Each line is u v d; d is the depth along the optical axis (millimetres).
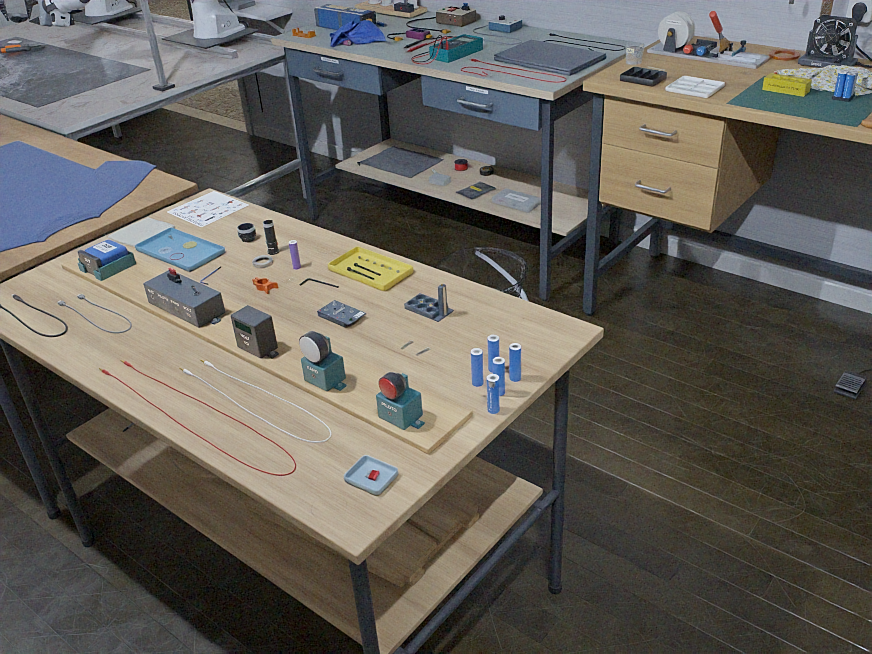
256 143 4620
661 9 2948
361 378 1547
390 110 3990
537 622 2010
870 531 2181
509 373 1534
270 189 4116
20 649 2027
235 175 4278
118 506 2402
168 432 1470
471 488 1880
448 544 1752
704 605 2024
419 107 3867
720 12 2827
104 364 1649
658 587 2074
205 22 3587
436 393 1519
